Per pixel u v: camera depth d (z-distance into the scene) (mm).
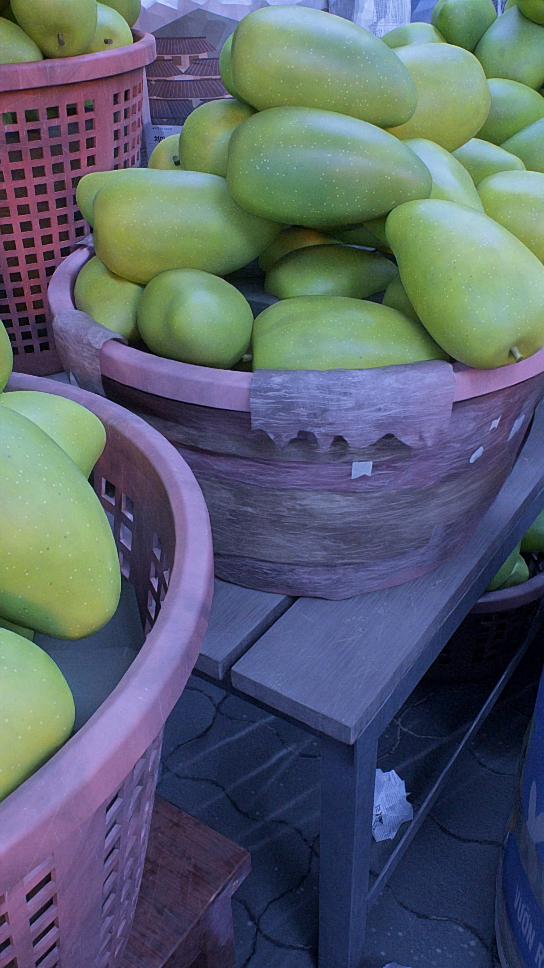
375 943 931
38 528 388
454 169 646
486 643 1188
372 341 588
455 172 644
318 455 622
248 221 654
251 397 576
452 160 657
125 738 340
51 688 341
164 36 1279
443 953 920
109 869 433
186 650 383
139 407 665
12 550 385
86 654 481
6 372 494
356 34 619
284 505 664
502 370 599
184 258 657
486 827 1045
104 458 571
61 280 744
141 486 538
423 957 917
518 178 671
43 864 358
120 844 435
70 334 649
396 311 612
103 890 443
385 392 569
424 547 736
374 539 696
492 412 648
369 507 666
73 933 423
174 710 1210
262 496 662
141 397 649
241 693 738
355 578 737
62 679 352
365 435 587
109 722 341
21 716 327
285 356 591
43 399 512
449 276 554
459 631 1164
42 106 939
